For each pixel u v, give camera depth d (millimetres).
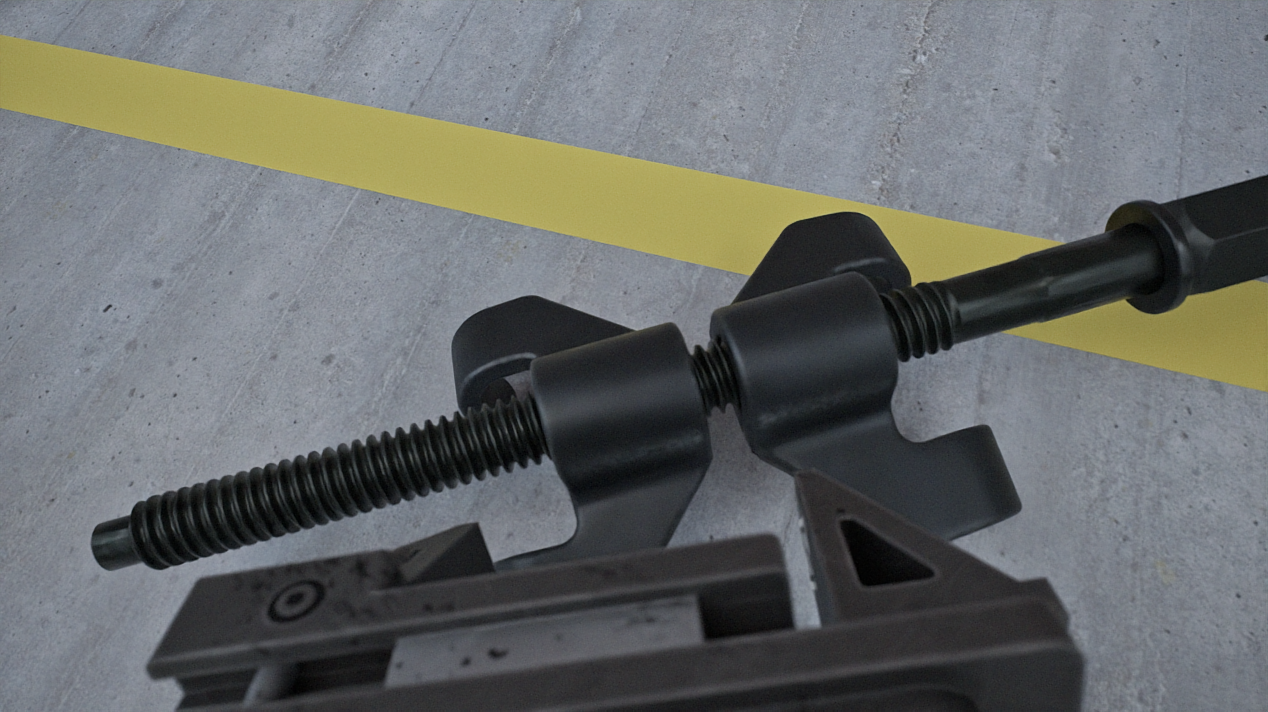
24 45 378
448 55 345
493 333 239
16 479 273
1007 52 313
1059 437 242
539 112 324
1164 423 241
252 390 279
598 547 204
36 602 252
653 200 298
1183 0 316
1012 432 244
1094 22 315
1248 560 221
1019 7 323
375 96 338
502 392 258
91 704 236
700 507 244
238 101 345
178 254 310
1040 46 313
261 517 200
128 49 369
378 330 285
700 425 197
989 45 316
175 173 330
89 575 254
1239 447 235
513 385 269
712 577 109
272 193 319
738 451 251
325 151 326
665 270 284
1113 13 317
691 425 197
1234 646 212
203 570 251
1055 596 127
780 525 239
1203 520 227
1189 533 226
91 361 292
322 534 252
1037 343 257
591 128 317
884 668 93
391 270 296
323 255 303
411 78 341
